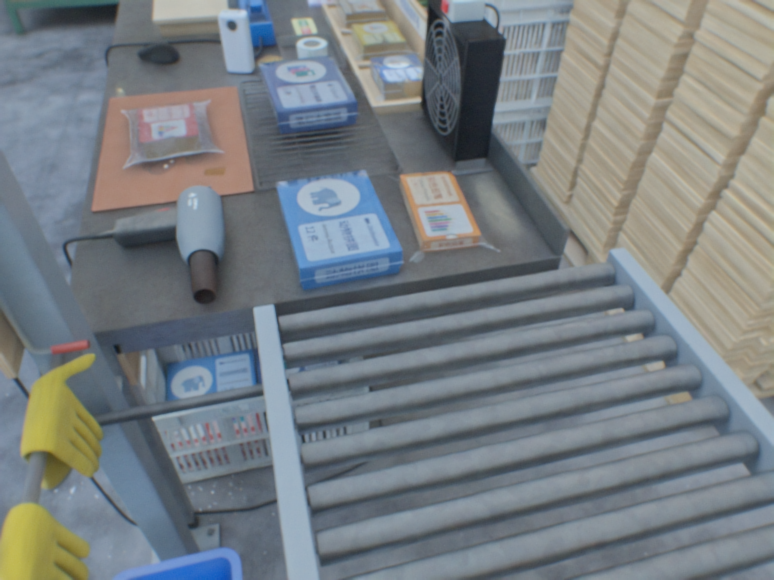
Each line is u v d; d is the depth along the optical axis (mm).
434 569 617
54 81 3000
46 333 728
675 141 1500
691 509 669
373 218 987
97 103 2843
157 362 1572
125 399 1012
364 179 1068
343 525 655
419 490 699
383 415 778
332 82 1263
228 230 1037
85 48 3292
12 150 2535
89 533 1373
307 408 765
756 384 1552
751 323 1359
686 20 1400
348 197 1028
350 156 1215
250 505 1428
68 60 3178
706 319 1480
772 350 1426
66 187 2348
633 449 1554
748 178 1295
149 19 1722
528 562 631
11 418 1590
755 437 742
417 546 1364
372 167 1123
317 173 1168
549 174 2152
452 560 624
